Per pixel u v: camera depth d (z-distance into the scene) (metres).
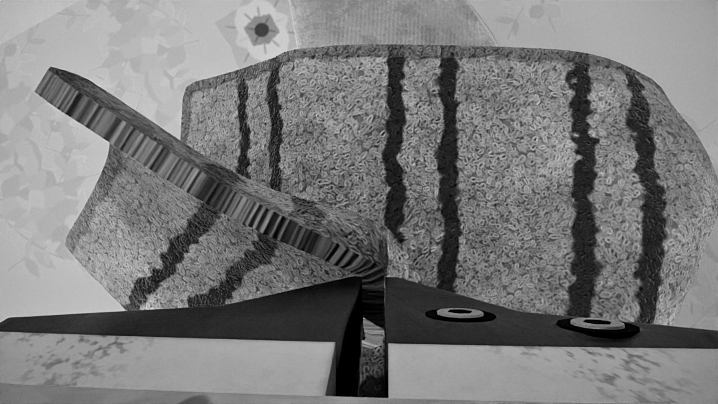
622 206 0.148
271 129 0.178
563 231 0.153
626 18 0.201
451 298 0.078
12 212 0.209
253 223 0.084
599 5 0.202
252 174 0.186
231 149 0.192
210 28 0.213
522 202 0.161
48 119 0.213
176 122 0.209
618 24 0.201
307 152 0.168
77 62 0.216
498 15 0.205
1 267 0.206
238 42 0.212
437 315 0.062
